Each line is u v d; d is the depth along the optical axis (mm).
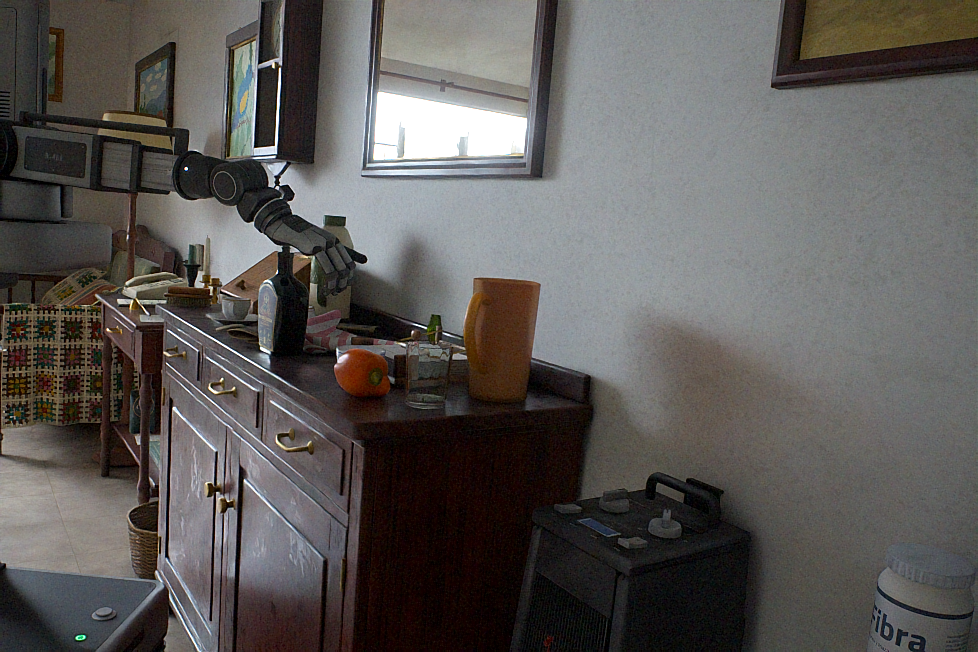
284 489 1391
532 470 1308
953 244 877
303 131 2356
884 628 770
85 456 3448
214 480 1763
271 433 1431
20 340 3446
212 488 1696
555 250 1452
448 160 1714
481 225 1650
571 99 1412
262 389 1483
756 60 1090
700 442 1176
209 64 3334
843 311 987
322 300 1917
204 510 1831
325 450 1229
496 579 1301
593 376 1369
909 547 798
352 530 1162
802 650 1035
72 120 1426
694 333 1184
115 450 3424
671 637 963
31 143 1416
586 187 1381
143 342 2504
